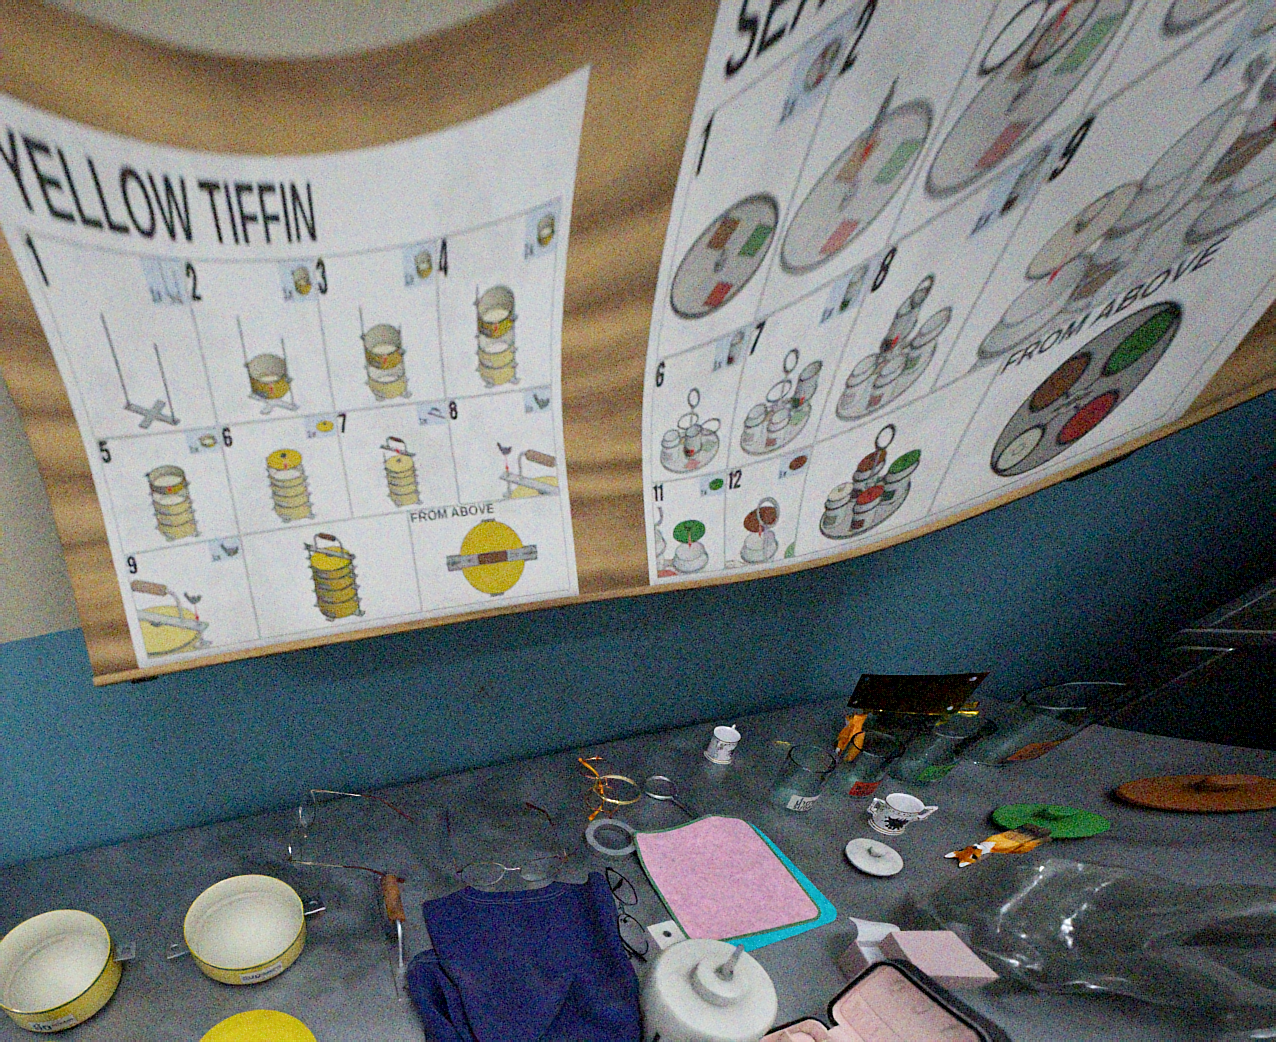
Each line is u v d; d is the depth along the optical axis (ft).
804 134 1.915
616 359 1.920
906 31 1.926
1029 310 2.147
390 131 1.713
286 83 1.667
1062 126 2.052
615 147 1.821
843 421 2.111
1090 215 2.118
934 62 1.953
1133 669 4.186
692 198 1.880
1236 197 2.185
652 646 3.077
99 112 1.621
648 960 2.504
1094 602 3.690
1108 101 2.062
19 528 2.053
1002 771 3.112
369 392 1.807
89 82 1.615
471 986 2.333
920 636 3.501
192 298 1.683
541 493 1.977
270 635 1.938
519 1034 2.195
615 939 2.404
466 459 1.907
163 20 1.655
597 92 1.795
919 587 3.254
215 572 1.861
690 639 3.102
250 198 1.675
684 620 3.010
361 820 3.060
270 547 1.871
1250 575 3.859
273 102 1.666
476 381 1.854
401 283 1.763
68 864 2.944
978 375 2.164
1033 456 2.269
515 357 1.860
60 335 1.654
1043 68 2.012
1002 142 2.028
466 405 1.866
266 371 1.745
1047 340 2.180
